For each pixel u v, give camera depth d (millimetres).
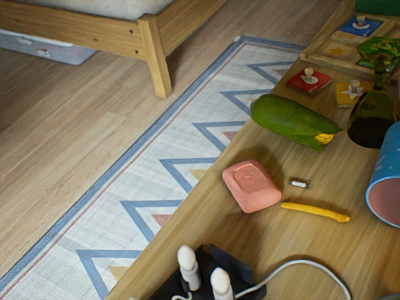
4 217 1839
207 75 2345
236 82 2262
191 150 1953
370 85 870
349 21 1035
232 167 745
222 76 2318
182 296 615
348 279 602
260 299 594
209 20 2778
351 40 981
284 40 2485
